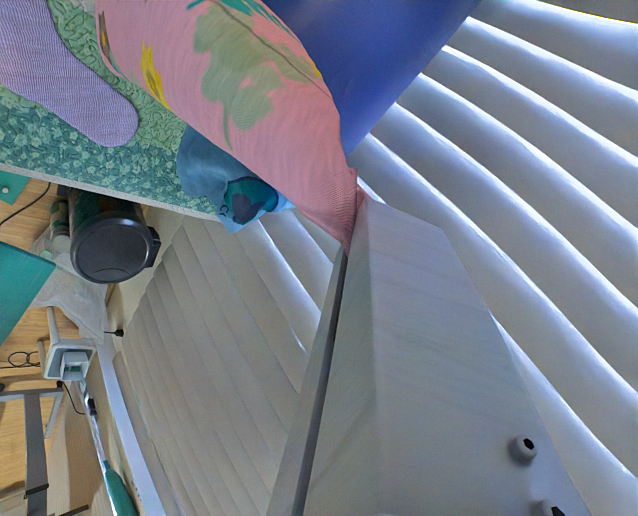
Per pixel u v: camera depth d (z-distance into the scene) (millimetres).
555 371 410
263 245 809
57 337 1315
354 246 66
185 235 1039
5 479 2205
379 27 390
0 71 317
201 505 855
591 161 409
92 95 396
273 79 91
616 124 389
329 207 76
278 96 88
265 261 793
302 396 58
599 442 364
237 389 811
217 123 95
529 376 436
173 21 102
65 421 1905
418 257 58
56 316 1451
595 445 365
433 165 570
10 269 473
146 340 1128
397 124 626
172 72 106
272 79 91
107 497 1354
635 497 334
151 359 1090
